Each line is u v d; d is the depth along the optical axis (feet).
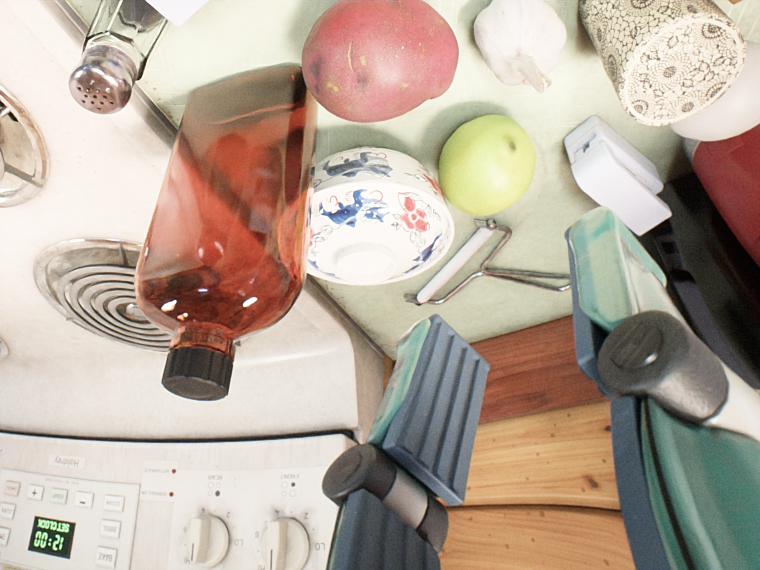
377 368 1.992
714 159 1.082
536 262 1.603
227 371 0.835
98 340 2.285
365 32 1.026
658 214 1.171
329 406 1.800
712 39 0.800
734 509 0.185
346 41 1.036
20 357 2.615
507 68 1.050
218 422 1.988
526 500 1.461
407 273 1.362
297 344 1.985
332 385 1.841
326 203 1.226
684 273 1.140
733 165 1.031
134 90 1.444
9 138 1.704
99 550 1.720
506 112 1.291
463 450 0.353
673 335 0.220
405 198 1.186
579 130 1.268
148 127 1.444
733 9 1.021
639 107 0.907
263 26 1.266
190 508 1.688
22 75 1.438
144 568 1.610
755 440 0.204
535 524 1.405
